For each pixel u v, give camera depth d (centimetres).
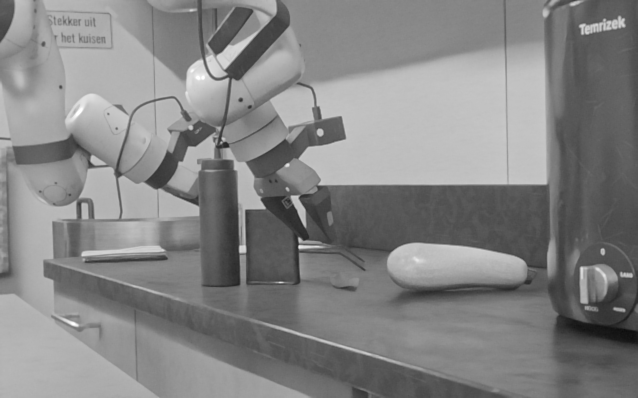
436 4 165.7
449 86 163.4
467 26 158.5
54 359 95.5
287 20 101.3
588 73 80.7
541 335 84.2
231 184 127.2
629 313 77.7
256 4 98.0
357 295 114.7
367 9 185.3
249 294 118.0
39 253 233.5
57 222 206.2
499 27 151.4
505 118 151.0
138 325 135.5
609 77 78.6
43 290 234.1
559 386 64.3
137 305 129.9
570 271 84.0
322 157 203.1
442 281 114.5
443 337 84.3
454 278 114.5
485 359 74.1
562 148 84.7
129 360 139.7
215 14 243.8
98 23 239.8
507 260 115.8
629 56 76.9
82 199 208.4
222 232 126.6
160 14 248.2
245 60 101.8
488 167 155.1
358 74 189.1
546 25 88.3
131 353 138.8
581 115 81.7
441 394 69.4
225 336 103.8
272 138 113.3
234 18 106.1
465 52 159.2
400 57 176.0
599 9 79.2
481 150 156.5
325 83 200.7
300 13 209.2
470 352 77.1
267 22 100.1
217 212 126.4
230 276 127.2
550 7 86.7
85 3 238.1
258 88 104.2
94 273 149.0
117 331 144.4
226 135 113.7
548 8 87.3
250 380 102.8
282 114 218.6
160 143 133.1
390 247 177.6
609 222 79.2
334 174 198.9
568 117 83.5
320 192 113.4
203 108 103.1
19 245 231.0
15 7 108.8
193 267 155.0
